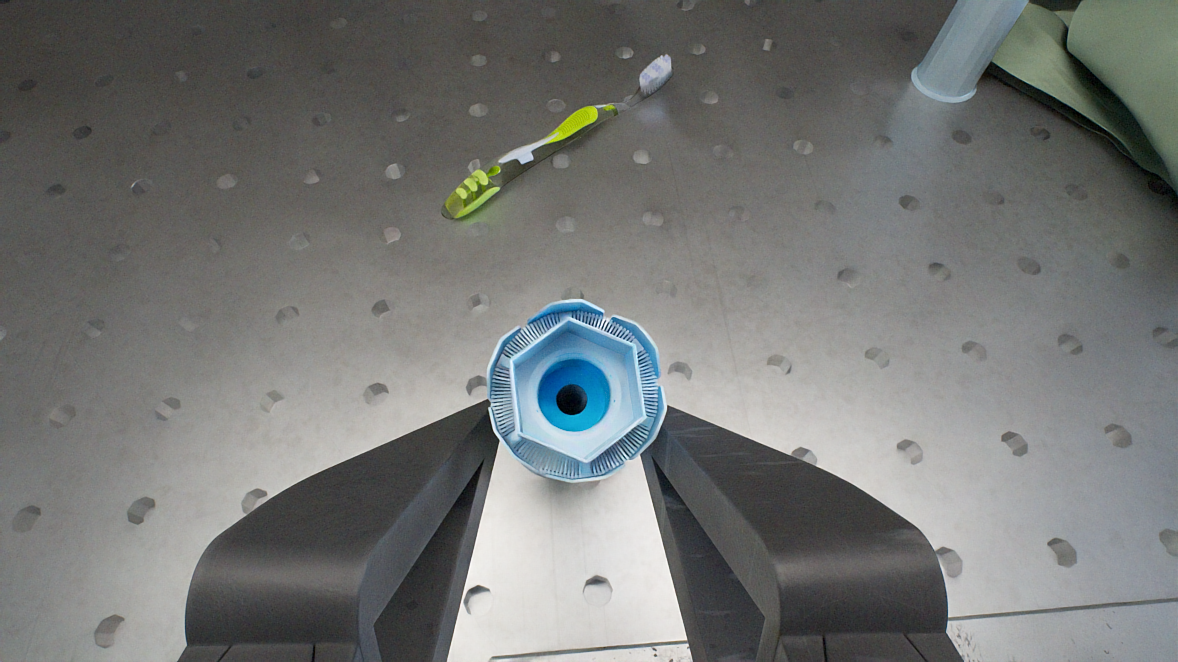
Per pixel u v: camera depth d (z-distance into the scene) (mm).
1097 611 248
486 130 395
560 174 377
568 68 424
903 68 422
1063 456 290
